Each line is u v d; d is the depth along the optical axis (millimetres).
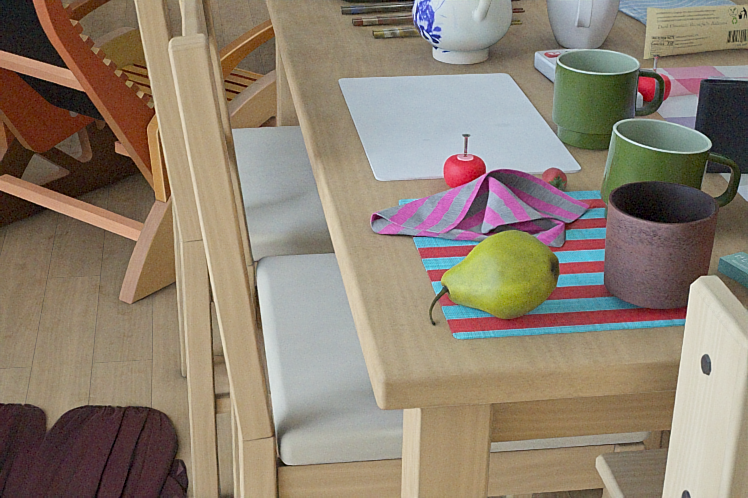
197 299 1824
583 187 1221
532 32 1691
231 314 1284
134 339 2464
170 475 2068
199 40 1172
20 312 2554
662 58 1596
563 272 1054
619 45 1643
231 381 1319
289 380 1455
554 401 1001
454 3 1509
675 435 906
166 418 2199
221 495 2025
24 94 2810
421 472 987
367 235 1117
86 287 2655
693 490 877
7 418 2189
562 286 1031
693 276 976
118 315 2549
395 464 1397
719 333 820
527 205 1115
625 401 1011
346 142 1318
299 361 1493
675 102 1443
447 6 1512
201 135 1201
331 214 1163
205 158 1211
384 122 1366
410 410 992
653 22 1573
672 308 1000
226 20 4473
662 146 1150
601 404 1009
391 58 1579
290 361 1492
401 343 949
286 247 1812
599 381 933
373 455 1378
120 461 2080
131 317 2542
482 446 985
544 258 953
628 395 1009
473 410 970
